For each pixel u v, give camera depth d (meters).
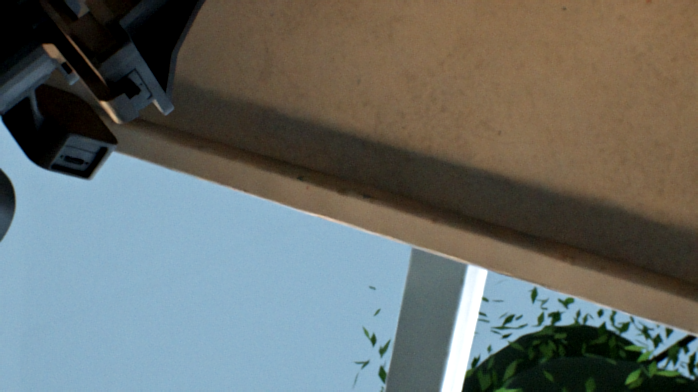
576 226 0.742
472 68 0.756
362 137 0.807
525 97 0.742
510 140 0.753
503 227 0.765
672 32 0.685
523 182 0.754
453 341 0.968
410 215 0.770
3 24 0.443
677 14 0.682
